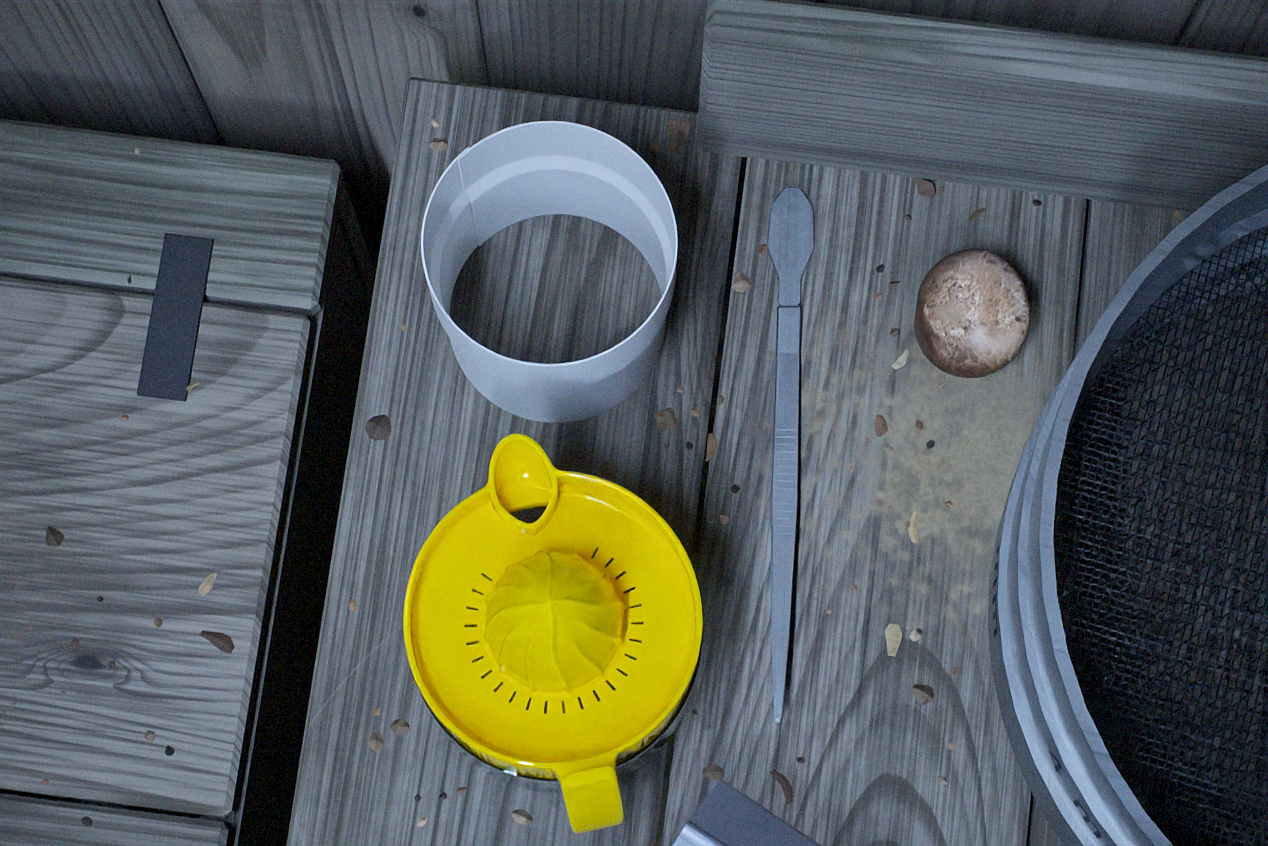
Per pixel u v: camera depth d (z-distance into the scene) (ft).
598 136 3.179
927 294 3.381
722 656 3.355
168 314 3.851
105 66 4.008
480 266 3.469
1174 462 3.202
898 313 3.459
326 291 3.940
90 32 3.872
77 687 3.734
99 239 3.883
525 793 3.314
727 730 3.334
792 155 3.468
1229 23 3.316
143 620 3.756
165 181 3.904
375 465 3.407
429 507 3.395
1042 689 2.968
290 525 3.875
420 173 3.497
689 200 3.492
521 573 2.950
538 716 3.029
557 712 3.030
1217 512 3.190
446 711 3.026
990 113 3.227
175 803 3.700
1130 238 3.485
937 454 3.416
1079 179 3.417
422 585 3.059
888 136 3.351
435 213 3.201
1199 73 3.085
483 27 3.664
